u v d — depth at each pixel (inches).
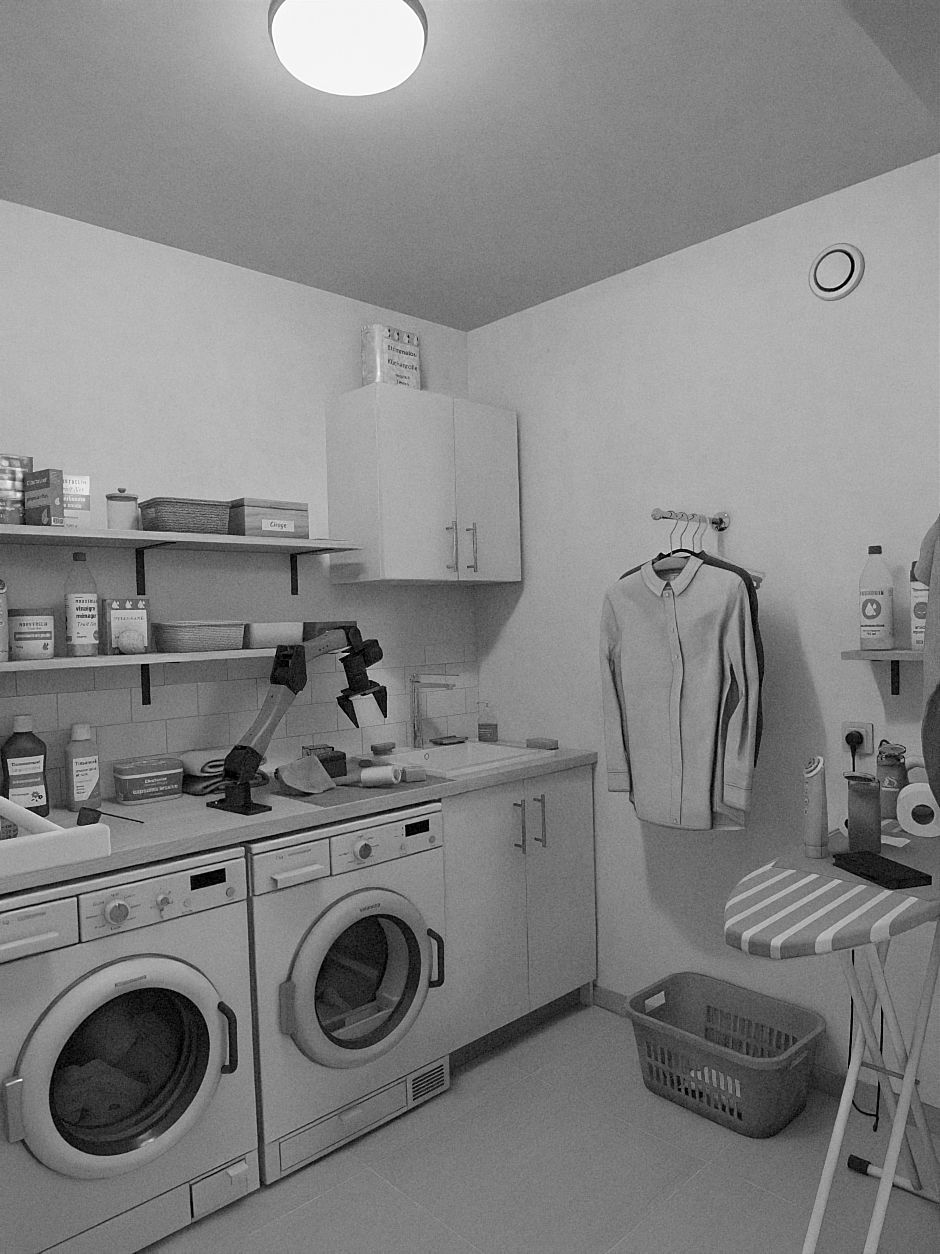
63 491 82.91
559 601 116.95
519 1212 73.88
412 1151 83.16
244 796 82.82
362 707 114.05
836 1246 68.07
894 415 83.70
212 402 99.46
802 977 92.78
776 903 54.68
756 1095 82.19
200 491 98.39
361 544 102.39
